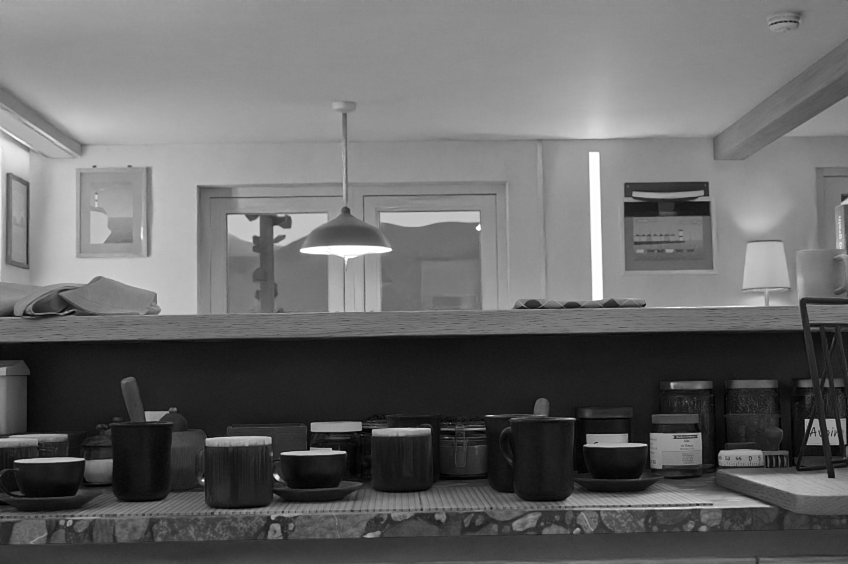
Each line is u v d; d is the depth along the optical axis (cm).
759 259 673.1
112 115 614.0
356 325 215.6
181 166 692.5
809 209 697.7
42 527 164.6
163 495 183.5
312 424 210.5
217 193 704.9
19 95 567.3
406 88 565.8
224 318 215.2
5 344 226.9
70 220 689.4
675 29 474.4
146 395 229.5
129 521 164.9
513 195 695.0
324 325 215.5
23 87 551.9
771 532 172.5
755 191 697.8
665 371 231.6
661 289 693.2
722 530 166.3
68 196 690.2
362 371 230.5
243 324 215.2
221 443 170.9
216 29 464.2
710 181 697.6
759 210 697.1
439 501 176.5
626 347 231.8
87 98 575.7
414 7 440.3
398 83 555.8
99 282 220.7
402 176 694.5
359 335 215.5
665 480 207.5
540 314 216.3
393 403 230.3
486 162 695.9
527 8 443.7
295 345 230.6
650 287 693.2
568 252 693.5
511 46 495.4
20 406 219.3
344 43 486.9
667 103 606.9
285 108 604.3
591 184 695.8
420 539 171.5
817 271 221.1
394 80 549.9
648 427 230.9
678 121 651.7
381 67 526.1
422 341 231.1
